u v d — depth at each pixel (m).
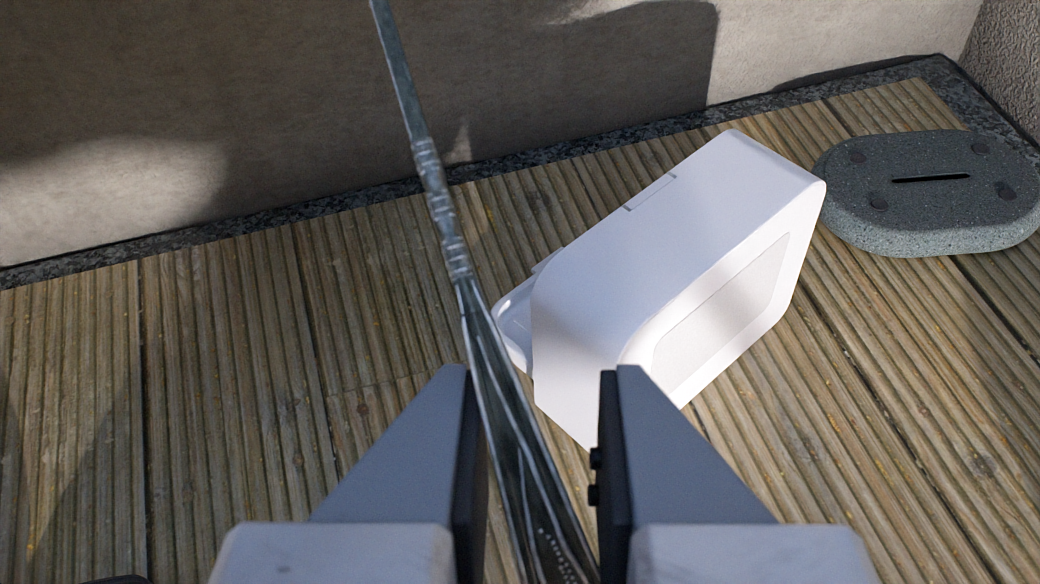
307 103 0.520
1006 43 0.609
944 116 0.598
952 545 0.413
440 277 0.525
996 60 0.622
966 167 0.537
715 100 0.617
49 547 0.427
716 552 0.078
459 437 0.099
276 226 0.557
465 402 0.104
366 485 0.091
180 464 0.453
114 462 0.455
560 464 0.445
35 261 0.549
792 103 0.614
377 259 0.535
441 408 0.101
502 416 0.102
